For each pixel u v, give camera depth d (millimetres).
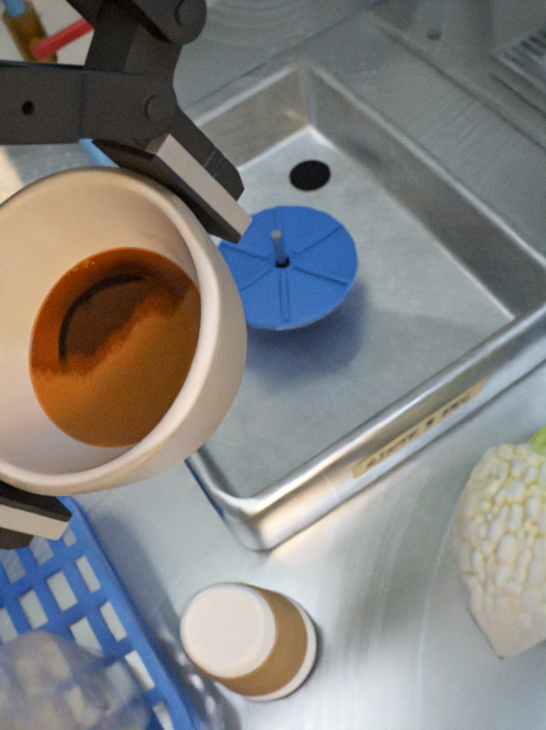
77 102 119
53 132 118
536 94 550
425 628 415
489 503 372
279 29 657
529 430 454
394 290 519
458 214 481
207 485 412
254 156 609
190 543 477
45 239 180
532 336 420
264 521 412
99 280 188
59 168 654
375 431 404
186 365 175
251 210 586
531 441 400
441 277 514
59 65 139
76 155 653
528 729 373
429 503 449
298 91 578
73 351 188
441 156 576
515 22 614
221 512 406
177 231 155
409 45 640
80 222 178
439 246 526
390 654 413
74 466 162
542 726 372
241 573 459
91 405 183
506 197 542
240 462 486
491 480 378
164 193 153
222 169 161
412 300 511
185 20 130
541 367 471
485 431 461
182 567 470
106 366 183
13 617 478
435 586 425
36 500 164
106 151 156
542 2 619
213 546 472
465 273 510
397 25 647
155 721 424
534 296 450
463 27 626
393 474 464
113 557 485
